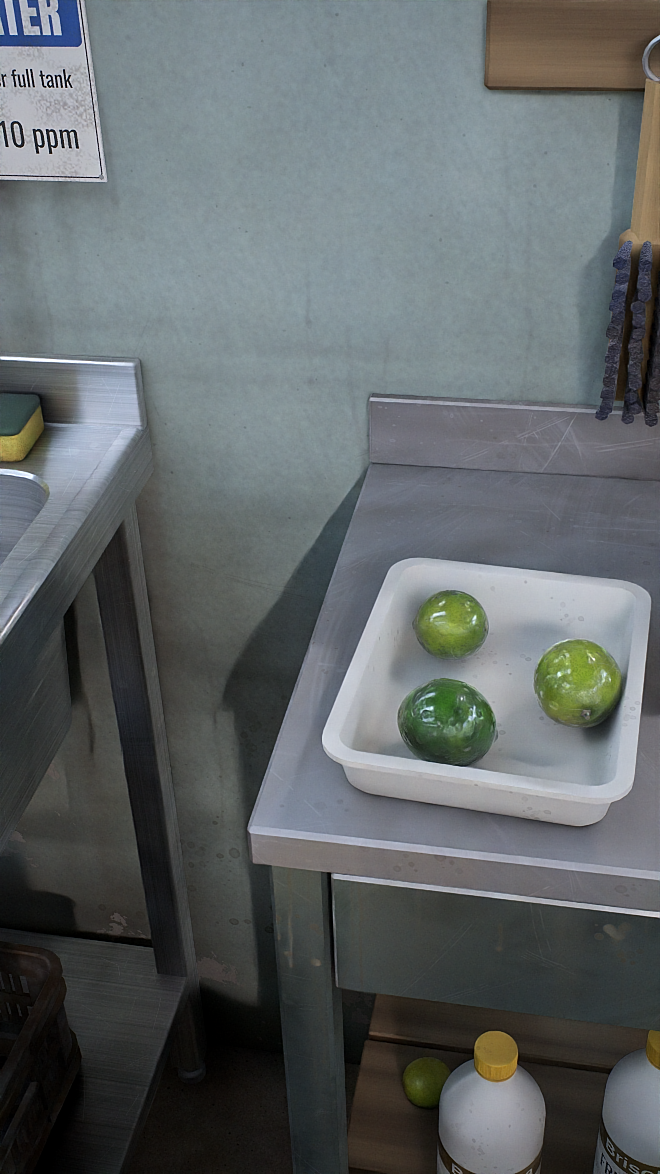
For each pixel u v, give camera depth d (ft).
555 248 3.155
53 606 3.056
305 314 3.376
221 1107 4.995
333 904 2.469
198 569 3.905
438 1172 3.473
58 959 4.152
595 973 2.435
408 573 2.866
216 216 3.272
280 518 3.747
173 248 3.342
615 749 2.386
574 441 3.376
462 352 3.352
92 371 3.531
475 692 2.430
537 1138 3.276
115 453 3.478
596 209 3.084
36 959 4.177
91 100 3.159
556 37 2.834
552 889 2.314
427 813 2.393
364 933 2.494
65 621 4.120
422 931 2.460
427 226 3.184
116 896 4.829
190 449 3.673
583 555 3.111
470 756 2.405
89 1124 4.221
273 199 3.219
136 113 3.163
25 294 3.497
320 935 2.564
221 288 3.379
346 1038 5.046
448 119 3.032
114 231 3.346
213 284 3.377
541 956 2.436
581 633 2.820
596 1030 4.231
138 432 3.586
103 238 3.363
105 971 4.740
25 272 3.460
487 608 2.870
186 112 3.139
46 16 3.066
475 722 2.388
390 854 2.342
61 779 4.531
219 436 3.631
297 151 3.141
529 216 3.123
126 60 3.096
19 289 3.492
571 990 2.474
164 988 4.667
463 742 2.383
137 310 3.460
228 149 3.170
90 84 3.137
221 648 4.061
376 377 3.438
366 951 2.522
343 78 3.025
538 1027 4.248
